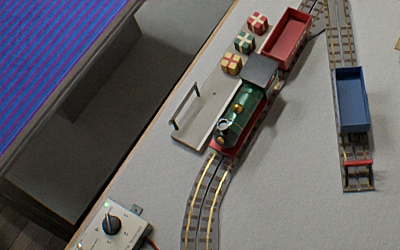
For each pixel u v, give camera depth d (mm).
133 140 1558
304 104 1192
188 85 1231
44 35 1127
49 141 1562
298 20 1272
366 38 1289
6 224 1633
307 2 1350
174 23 1806
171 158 1127
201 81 1236
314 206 1055
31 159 1528
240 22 1332
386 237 1011
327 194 1069
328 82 1223
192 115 1160
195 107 1171
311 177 1091
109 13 1156
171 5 1853
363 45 1278
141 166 1117
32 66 1081
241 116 1082
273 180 1091
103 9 1163
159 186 1090
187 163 1119
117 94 1652
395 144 1126
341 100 1144
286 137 1147
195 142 1122
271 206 1058
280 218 1043
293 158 1118
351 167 1092
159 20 1816
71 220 1417
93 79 1611
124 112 1614
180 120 1153
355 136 1133
